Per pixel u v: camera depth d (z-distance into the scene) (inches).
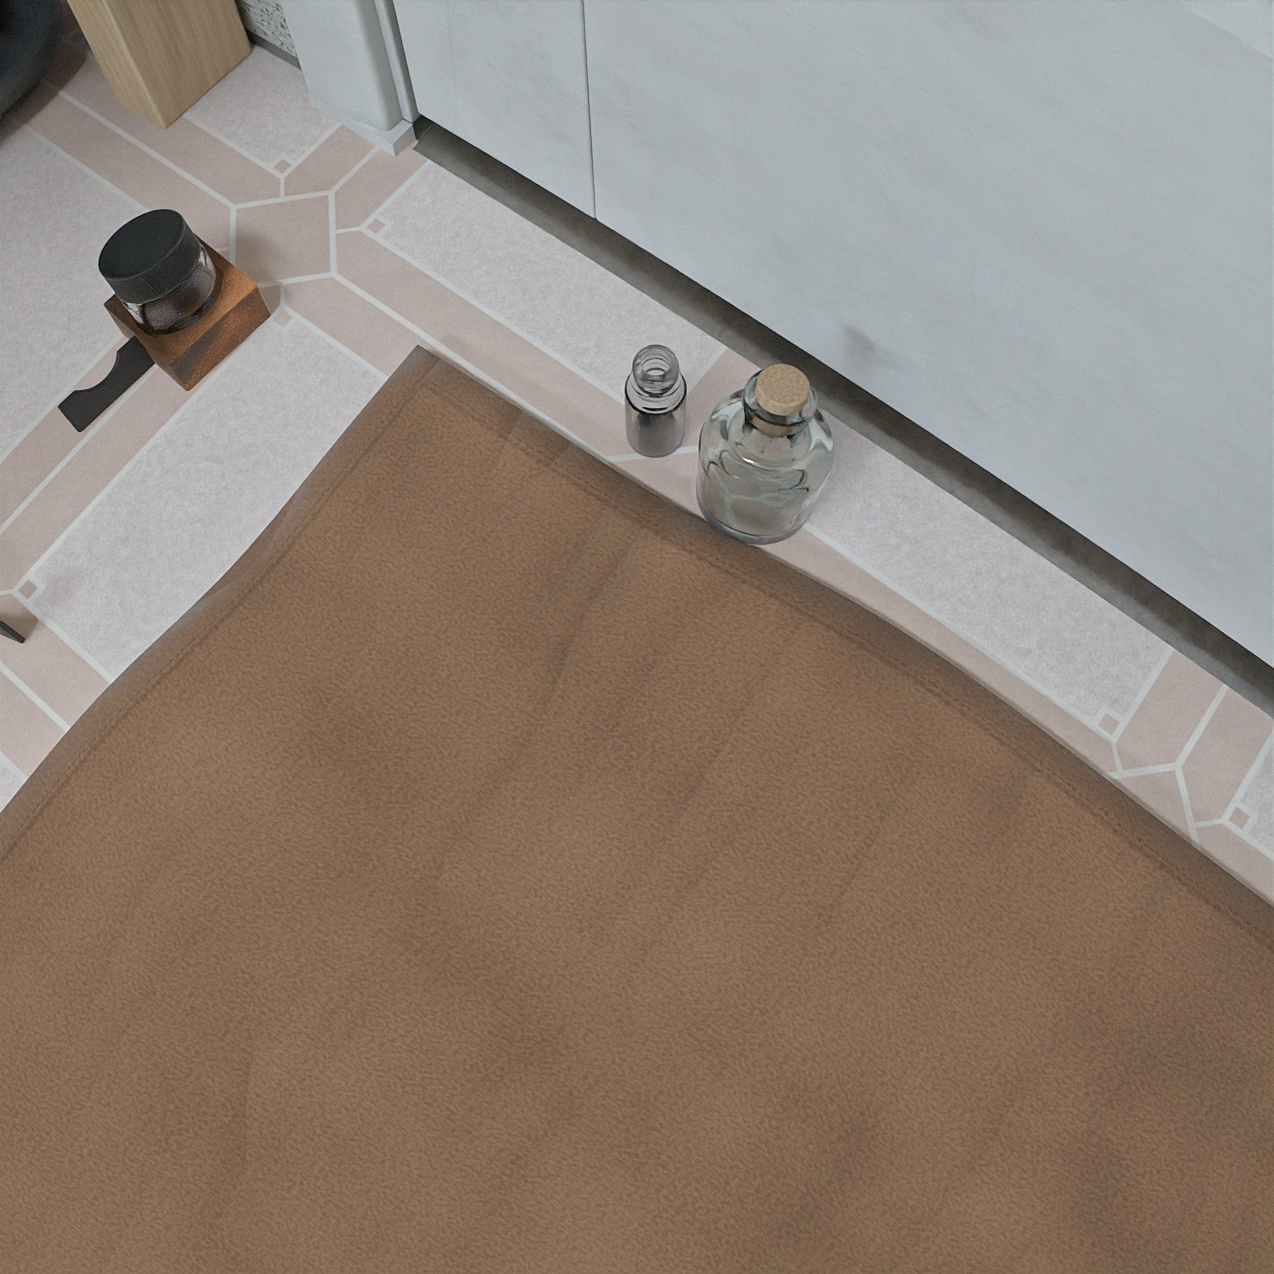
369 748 18.34
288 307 21.21
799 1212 16.28
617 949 17.46
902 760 18.06
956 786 17.92
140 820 17.99
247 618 18.98
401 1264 16.14
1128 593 19.16
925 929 17.34
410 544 19.31
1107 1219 16.10
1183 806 18.12
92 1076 16.85
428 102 21.14
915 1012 17.04
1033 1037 16.84
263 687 18.61
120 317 20.19
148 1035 17.05
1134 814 17.73
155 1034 17.06
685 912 17.59
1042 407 16.98
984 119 13.46
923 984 17.14
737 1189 16.39
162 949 17.43
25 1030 17.03
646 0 15.46
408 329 21.00
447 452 19.81
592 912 17.63
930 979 17.15
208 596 19.11
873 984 17.18
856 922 17.43
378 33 19.97
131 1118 16.68
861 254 16.94
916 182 15.04
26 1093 16.75
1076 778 17.92
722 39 15.18
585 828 18.00
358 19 19.41
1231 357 13.81
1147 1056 16.66
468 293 21.20
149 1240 16.18
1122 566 19.24
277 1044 17.08
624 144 18.47
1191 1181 16.15
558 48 17.50
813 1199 16.33
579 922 17.59
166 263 18.96
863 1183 16.38
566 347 20.81
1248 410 14.29
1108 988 16.95
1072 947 17.15
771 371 17.27
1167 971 17.00
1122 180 12.84
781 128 15.87
